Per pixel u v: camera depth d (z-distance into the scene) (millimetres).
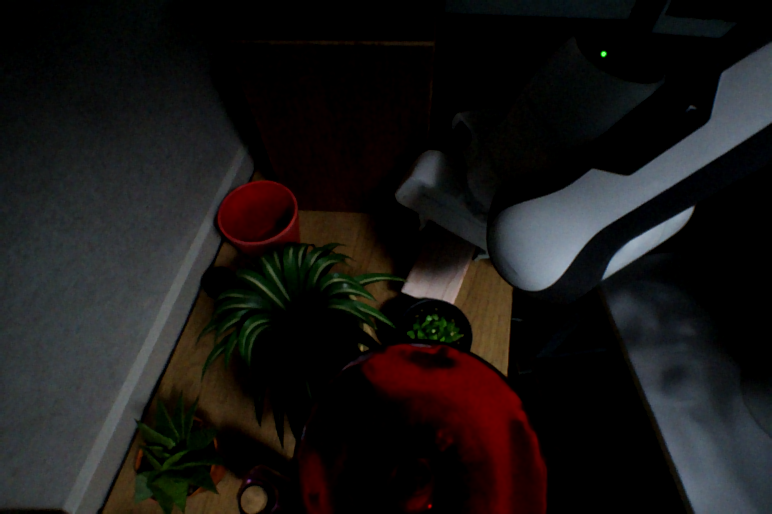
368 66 446
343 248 650
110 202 458
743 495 503
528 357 999
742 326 602
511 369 1114
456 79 1759
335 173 597
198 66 569
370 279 461
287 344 413
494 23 1933
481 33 1901
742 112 191
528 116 354
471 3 1913
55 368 422
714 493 505
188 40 541
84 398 465
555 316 818
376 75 454
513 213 301
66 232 410
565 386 1140
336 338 397
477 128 445
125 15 439
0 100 334
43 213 384
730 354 584
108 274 471
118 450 507
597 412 1104
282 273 438
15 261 365
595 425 1089
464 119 453
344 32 433
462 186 485
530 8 1897
